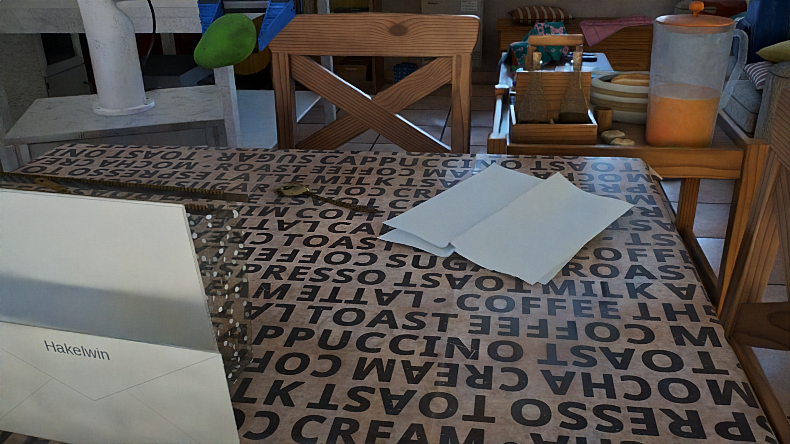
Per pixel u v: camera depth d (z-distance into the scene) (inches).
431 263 31.42
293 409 22.56
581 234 32.68
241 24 39.51
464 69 60.06
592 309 27.57
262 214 36.89
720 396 22.50
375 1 178.18
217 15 43.19
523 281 29.73
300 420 22.07
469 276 30.25
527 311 27.56
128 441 20.34
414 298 28.69
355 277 30.42
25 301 22.73
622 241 32.91
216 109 59.72
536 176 40.91
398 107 62.56
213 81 124.83
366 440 21.18
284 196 39.09
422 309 27.90
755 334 35.90
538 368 24.21
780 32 121.44
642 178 39.99
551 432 21.29
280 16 42.65
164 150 46.77
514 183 38.01
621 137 51.18
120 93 58.68
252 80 200.98
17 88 125.09
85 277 21.44
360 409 22.48
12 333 19.38
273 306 28.39
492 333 26.23
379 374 24.12
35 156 54.88
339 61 194.56
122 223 19.93
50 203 20.26
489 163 43.00
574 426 21.50
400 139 63.38
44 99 64.42
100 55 57.36
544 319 27.01
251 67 187.45
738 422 21.37
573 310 27.54
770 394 34.34
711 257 97.21
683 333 25.80
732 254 49.69
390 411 22.36
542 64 130.37
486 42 187.31
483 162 43.18
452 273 30.53
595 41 166.09
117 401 19.60
